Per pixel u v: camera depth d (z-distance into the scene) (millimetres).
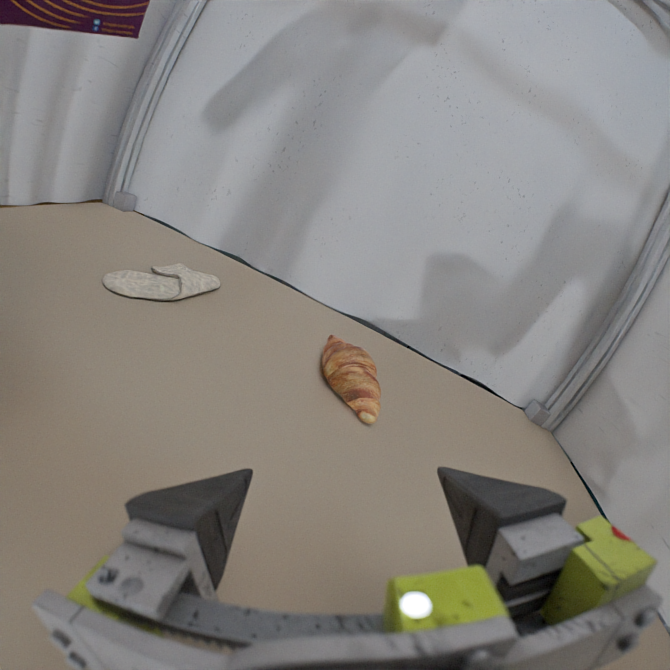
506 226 433
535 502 66
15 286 176
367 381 292
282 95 409
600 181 368
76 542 81
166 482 139
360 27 344
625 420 343
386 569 147
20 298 171
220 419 203
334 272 508
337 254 497
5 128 206
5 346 130
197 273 353
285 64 380
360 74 376
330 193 470
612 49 249
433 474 252
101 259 298
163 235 468
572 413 473
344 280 512
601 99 299
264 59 379
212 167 469
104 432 140
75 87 271
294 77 394
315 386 298
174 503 73
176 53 368
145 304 273
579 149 351
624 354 394
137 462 138
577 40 265
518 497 73
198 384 221
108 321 221
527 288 473
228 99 424
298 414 249
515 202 416
